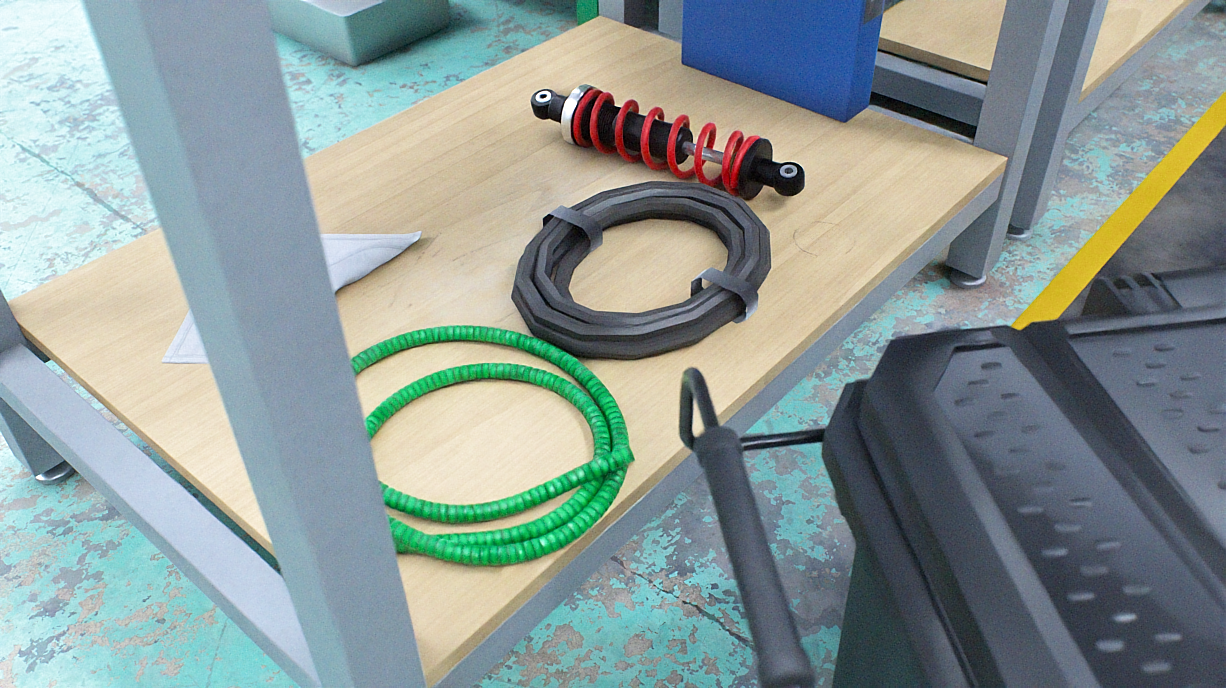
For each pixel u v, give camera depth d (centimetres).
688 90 135.9
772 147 124.7
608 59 143.1
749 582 49.3
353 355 97.2
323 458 54.1
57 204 154.6
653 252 108.9
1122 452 57.8
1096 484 54.5
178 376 95.4
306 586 60.5
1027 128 121.4
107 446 91.3
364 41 186.0
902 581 55.8
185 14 38.4
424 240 111.2
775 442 68.9
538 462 86.6
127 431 118.5
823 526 106.6
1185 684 45.4
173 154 41.6
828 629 97.4
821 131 127.4
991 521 52.1
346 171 122.0
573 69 141.0
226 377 51.2
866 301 106.5
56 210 153.4
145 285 105.9
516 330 99.6
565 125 121.5
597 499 81.6
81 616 99.7
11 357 100.6
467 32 197.8
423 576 78.1
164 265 108.5
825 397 120.9
